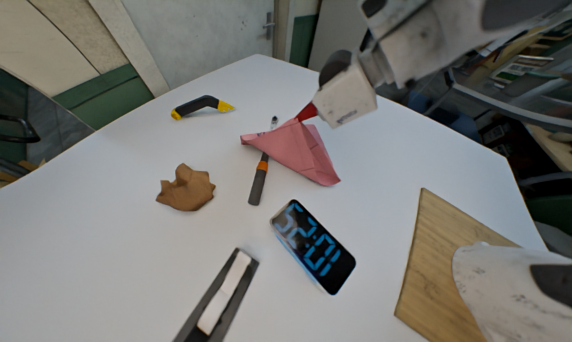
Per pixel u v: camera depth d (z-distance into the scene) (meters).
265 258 0.235
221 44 0.718
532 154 1.206
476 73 1.020
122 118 0.436
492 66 1.141
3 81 2.121
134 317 0.182
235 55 0.827
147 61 0.444
